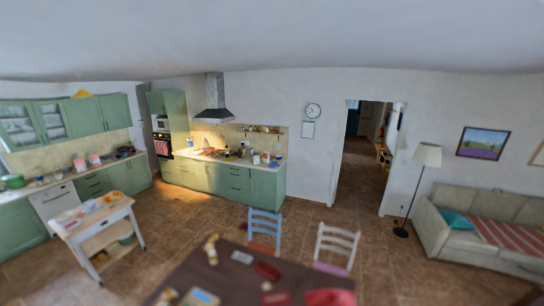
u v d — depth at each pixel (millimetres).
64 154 2794
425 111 2333
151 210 3284
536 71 1622
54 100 2361
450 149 2338
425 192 2667
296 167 3431
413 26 830
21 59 1165
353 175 4737
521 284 1727
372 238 2621
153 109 3633
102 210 1856
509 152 2027
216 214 3237
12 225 1975
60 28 729
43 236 2251
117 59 1555
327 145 3068
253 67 2782
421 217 2506
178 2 658
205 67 2619
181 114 3863
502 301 1575
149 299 1119
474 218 2219
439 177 2515
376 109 7510
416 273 1984
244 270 1399
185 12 760
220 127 3790
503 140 2009
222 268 1411
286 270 1399
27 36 792
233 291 1227
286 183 3632
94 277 1705
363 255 2334
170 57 1743
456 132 2240
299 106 3033
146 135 4404
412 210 2838
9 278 1798
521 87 1795
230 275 1352
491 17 639
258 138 3528
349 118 8892
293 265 1442
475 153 2199
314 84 2823
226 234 2768
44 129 2298
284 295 1179
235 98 3443
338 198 3711
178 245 2518
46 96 2444
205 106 3775
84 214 1751
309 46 1457
